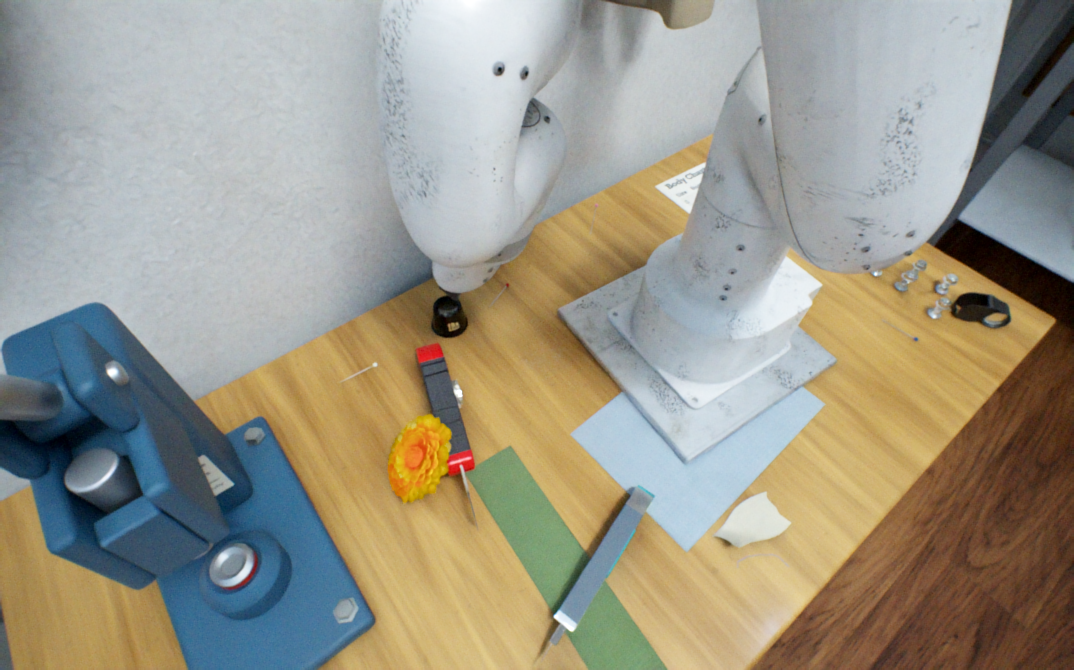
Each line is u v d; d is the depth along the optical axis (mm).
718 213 391
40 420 230
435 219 312
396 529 430
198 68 354
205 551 315
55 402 226
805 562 424
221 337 502
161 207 395
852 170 226
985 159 1472
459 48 238
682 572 417
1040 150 1979
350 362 523
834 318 572
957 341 558
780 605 405
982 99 211
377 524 432
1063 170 1776
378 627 389
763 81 321
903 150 217
